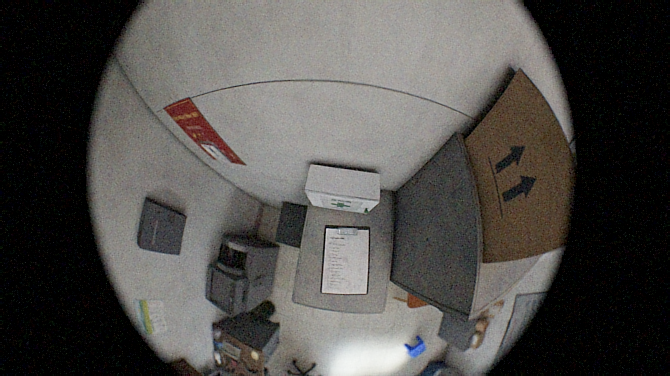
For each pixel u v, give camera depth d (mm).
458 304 144
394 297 1377
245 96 320
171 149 556
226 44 185
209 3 92
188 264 629
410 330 1087
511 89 96
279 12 147
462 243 211
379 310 458
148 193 371
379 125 352
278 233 1288
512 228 97
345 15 150
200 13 101
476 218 190
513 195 109
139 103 231
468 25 87
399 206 641
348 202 533
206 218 924
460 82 182
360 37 179
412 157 440
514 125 107
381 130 366
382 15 138
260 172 815
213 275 798
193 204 783
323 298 500
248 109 363
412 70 206
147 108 302
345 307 477
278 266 1626
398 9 122
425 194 428
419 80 218
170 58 159
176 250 502
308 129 414
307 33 183
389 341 1048
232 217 1306
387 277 532
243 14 138
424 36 144
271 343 832
